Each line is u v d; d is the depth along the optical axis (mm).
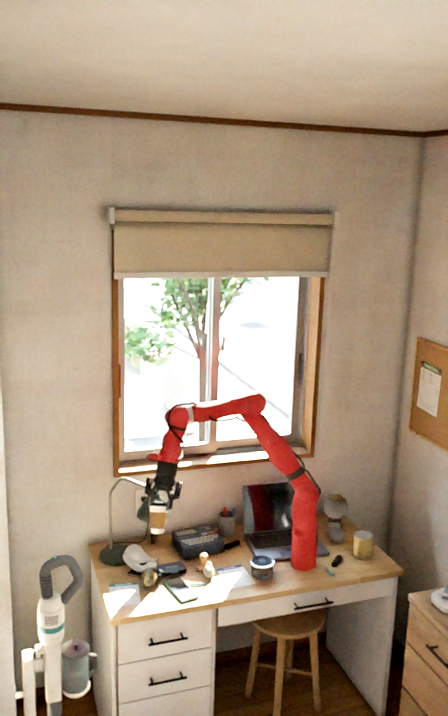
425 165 3016
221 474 3061
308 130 2841
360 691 3122
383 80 1651
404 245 3109
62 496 2842
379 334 3169
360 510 3354
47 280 2632
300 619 2891
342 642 3266
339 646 3297
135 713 2539
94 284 2693
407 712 2538
